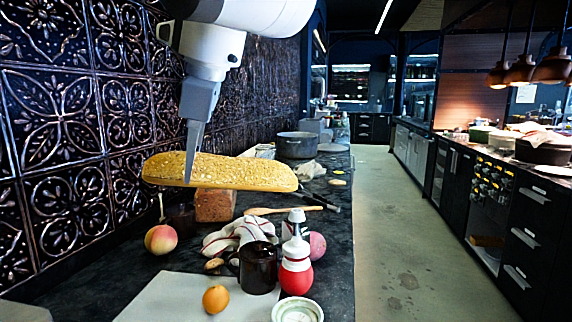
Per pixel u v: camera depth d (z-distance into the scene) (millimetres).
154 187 949
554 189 1410
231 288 629
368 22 6397
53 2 600
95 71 704
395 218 3185
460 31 3191
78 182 677
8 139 531
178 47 362
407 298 1907
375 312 1782
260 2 261
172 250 763
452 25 2868
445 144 3341
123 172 815
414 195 3942
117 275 671
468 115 3367
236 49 373
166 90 984
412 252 2481
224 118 1465
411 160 4587
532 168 1689
